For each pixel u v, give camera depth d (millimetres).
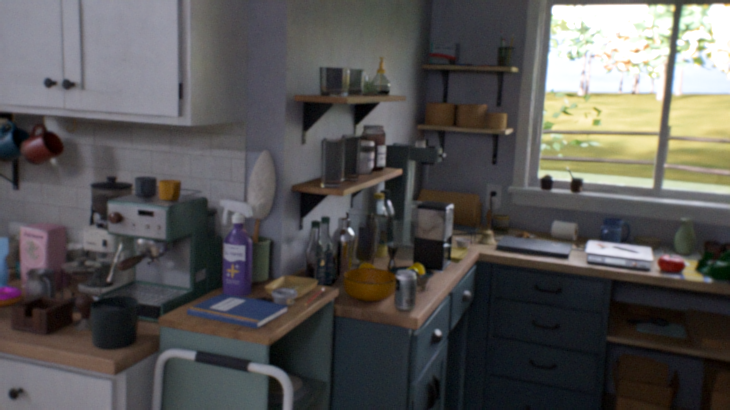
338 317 2272
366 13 2791
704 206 3330
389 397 2244
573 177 3536
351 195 2808
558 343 3086
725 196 3410
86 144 2459
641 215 3457
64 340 1877
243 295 2059
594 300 3011
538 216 3640
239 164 2261
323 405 2225
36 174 2550
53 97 2077
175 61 1921
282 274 2284
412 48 3432
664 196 3467
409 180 3071
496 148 3666
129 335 1842
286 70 2177
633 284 3523
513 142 3637
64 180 2511
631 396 3079
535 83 3582
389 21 3066
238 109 2187
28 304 1960
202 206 2123
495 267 3161
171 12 1906
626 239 3425
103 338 1817
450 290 2600
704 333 3031
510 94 3613
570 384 3091
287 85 2192
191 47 1927
